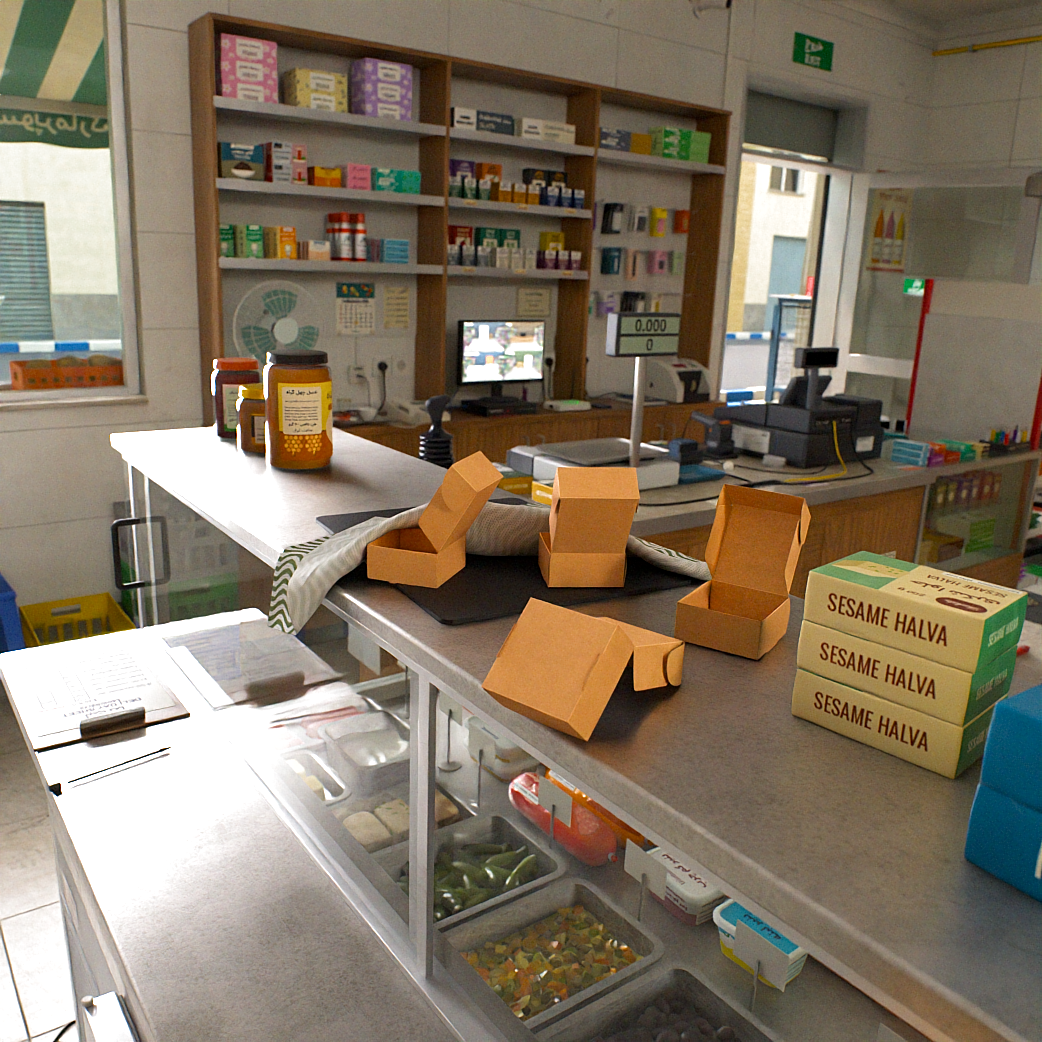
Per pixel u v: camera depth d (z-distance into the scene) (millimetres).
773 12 4686
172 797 1024
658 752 526
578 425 4115
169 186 3201
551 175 4039
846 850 441
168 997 742
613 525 751
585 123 3987
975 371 3592
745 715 575
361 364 3798
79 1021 1519
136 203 3151
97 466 3280
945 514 3538
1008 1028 335
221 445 1336
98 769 1072
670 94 4416
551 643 549
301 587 780
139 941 803
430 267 3633
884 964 373
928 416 3776
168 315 3303
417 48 3615
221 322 3204
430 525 756
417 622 704
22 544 3191
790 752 532
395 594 762
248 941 810
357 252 3468
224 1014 729
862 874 423
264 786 1040
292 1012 734
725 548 736
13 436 3096
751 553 724
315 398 1166
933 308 3728
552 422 4024
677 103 4159
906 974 365
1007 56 5229
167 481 1157
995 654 506
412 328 3883
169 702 1233
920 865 430
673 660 597
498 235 3953
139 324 3291
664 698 594
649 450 2578
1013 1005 345
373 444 1387
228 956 791
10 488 3127
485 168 3841
